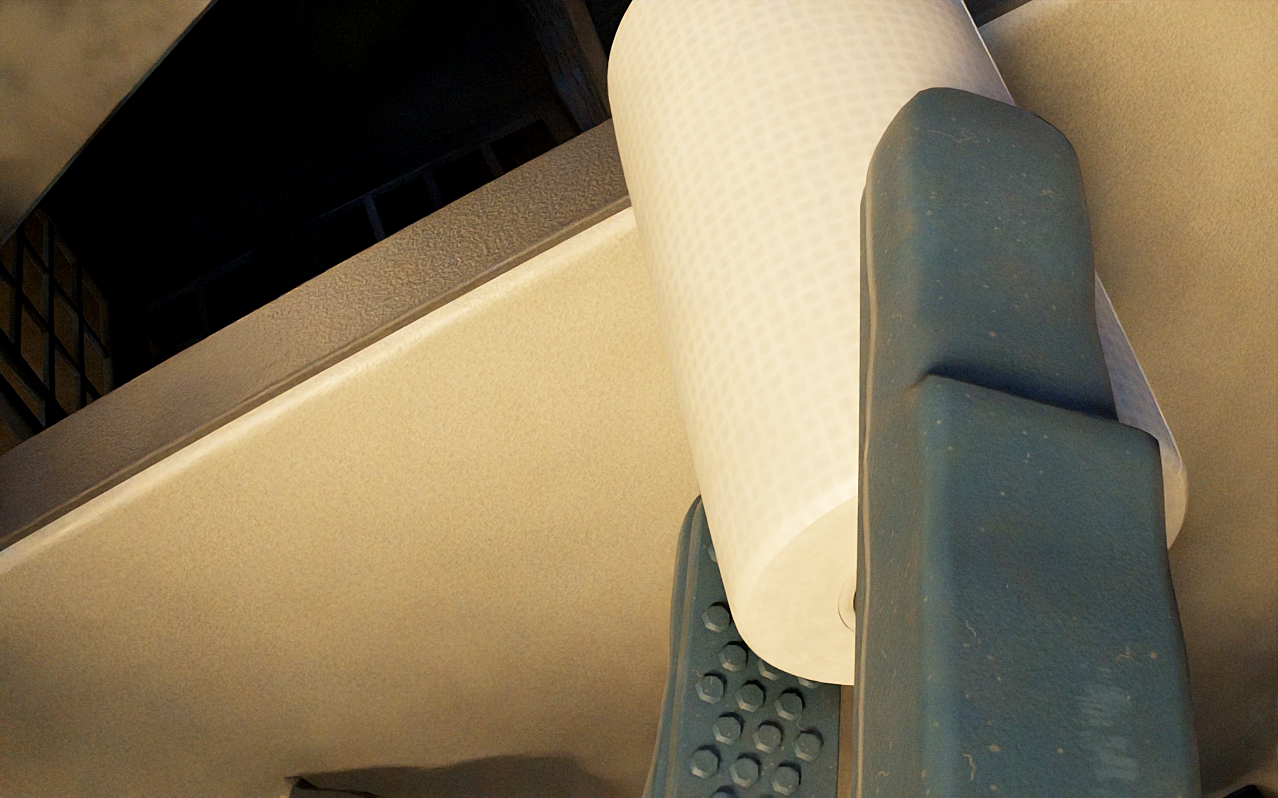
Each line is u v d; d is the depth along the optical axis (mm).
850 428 124
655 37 163
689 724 147
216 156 1083
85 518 258
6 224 313
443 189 1261
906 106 123
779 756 147
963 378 102
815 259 133
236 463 260
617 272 262
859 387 115
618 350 272
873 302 116
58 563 261
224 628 283
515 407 273
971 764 81
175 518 263
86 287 1205
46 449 270
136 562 267
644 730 344
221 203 1187
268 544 274
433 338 258
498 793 342
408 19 1094
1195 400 336
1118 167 284
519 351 265
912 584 91
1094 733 84
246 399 257
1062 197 119
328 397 258
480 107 1211
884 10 152
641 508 299
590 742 340
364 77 1111
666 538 307
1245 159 294
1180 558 373
